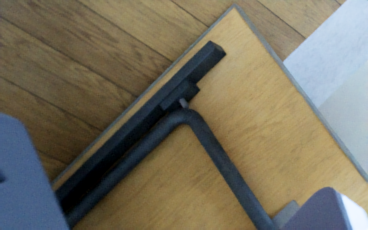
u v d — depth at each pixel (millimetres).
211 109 1562
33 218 74
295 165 1461
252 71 1546
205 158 1539
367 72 1627
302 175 1450
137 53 1586
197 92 1577
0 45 1470
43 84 1545
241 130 1523
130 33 1556
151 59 1605
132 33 1558
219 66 1579
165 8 1555
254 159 1497
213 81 1576
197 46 1612
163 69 1628
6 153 78
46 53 1513
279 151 1480
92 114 1623
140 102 1633
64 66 1541
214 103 1562
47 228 74
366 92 1609
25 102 1552
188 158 1554
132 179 1594
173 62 1628
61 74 1548
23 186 76
